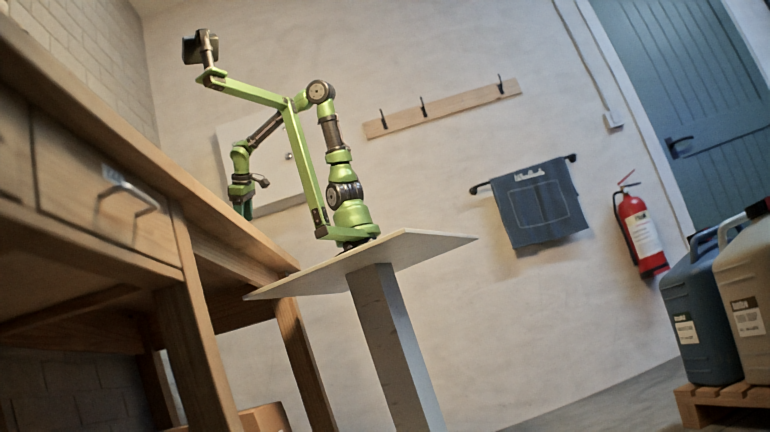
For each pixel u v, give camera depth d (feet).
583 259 8.814
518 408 8.296
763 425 3.538
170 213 3.170
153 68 10.071
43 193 1.810
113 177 2.496
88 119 2.154
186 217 3.645
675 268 4.518
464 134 9.424
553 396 8.308
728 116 9.289
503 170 9.240
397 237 4.515
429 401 5.088
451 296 8.787
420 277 8.885
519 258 8.876
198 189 3.401
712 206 8.935
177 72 10.013
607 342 8.463
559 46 9.755
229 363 8.682
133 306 5.636
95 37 7.710
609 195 9.046
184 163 9.554
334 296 8.876
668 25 9.835
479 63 9.734
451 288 8.818
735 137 9.183
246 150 5.856
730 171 9.078
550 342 8.523
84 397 4.717
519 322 8.629
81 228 2.054
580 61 9.665
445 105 9.490
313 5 10.198
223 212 3.841
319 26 10.074
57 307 2.961
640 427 5.238
